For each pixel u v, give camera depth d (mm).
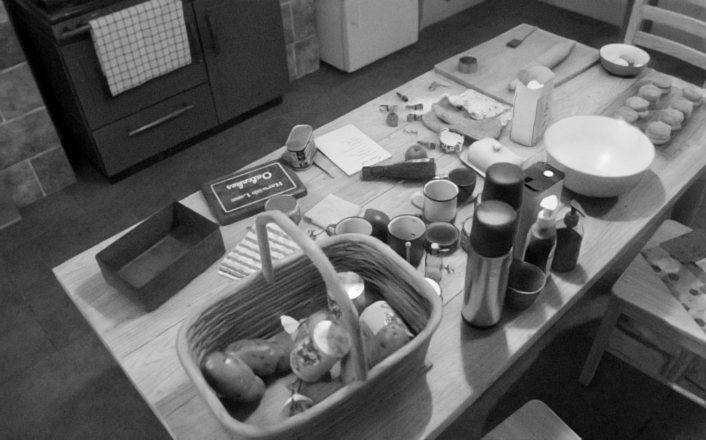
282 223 963
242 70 3079
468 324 1258
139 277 1408
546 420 1430
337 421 1024
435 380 1168
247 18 2952
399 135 1810
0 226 2746
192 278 1393
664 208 1536
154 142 2924
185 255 1346
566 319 2222
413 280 1158
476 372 1177
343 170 1677
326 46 3680
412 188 1617
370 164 1691
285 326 1202
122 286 1330
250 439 948
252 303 1187
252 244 1456
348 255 1262
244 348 1141
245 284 1155
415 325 1204
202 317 1113
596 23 4145
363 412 1079
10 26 2452
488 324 1239
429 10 4058
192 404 1150
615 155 1625
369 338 1194
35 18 2483
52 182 2909
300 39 3572
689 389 1972
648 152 1520
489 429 1906
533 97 1633
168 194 2890
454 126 1748
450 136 1759
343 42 3536
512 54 2131
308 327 1239
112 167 2828
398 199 1585
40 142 2776
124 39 2490
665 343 2117
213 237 1399
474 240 1116
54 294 2428
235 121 3309
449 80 2050
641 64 2041
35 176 2842
